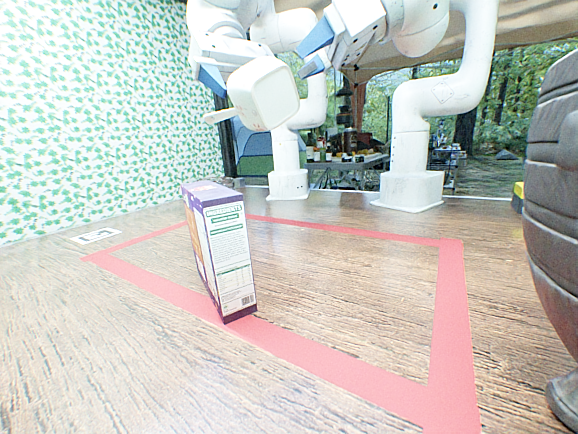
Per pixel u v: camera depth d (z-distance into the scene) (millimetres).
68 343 232
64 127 579
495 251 347
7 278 370
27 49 511
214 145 968
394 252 367
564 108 97
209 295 294
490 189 3981
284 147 718
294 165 741
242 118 347
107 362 208
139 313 270
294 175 724
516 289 263
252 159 7476
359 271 323
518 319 222
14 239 526
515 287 266
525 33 2801
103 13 617
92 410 168
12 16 486
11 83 497
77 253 449
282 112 335
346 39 295
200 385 183
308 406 163
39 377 196
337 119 2557
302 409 161
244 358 204
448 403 157
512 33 2857
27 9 503
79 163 612
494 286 271
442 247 371
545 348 190
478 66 448
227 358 205
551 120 105
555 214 103
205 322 249
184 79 829
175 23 780
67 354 219
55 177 575
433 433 142
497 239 384
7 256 457
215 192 235
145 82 724
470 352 192
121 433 153
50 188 569
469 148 8000
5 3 475
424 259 341
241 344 219
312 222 526
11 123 504
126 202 716
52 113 558
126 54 673
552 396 144
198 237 267
